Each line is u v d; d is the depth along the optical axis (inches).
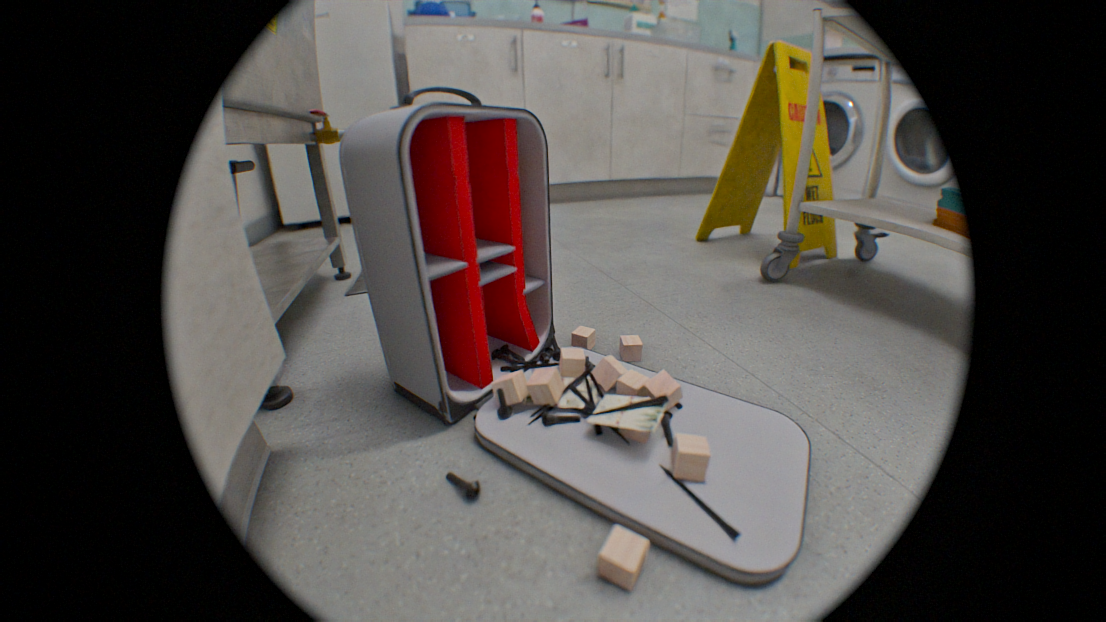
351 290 32.94
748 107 38.18
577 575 10.57
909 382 18.59
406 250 13.50
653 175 84.93
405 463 14.71
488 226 18.38
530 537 11.80
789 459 13.50
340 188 60.69
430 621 9.11
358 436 16.06
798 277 35.10
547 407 16.55
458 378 19.22
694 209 71.90
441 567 10.71
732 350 22.75
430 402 17.01
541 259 20.71
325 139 29.27
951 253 45.34
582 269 37.96
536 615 9.44
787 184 35.75
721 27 101.33
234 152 47.65
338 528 11.69
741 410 16.35
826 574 9.73
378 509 12.58
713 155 89.08
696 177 92.69
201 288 8.48
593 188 83.25
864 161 68.60
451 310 17.15
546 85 68.52
